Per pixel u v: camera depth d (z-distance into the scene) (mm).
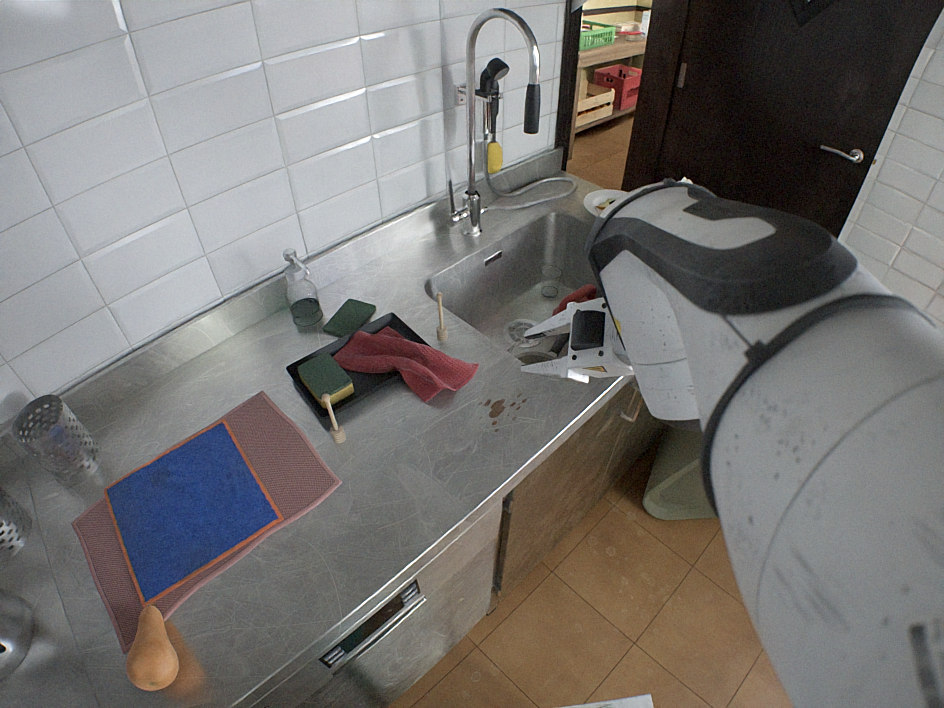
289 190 939
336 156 971
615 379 897
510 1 1042
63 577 620
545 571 1546
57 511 697
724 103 1703
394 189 1124
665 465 1590
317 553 673
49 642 551
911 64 1174
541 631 1411
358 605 623
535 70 847
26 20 493
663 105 1926
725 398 152
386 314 995
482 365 925
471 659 1357
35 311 692
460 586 990
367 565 663
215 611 608
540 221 1304
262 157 860
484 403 862
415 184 1160
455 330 992
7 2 472
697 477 1733
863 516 87
